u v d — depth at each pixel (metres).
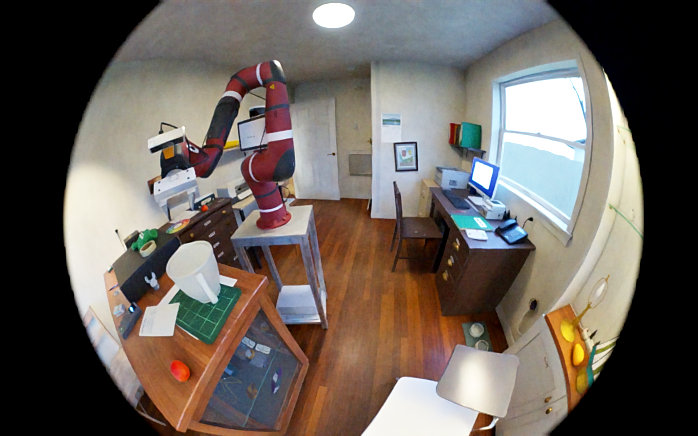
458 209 1.368
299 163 3.417
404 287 1.591
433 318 1.243
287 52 1.355
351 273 1.799
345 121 3.042
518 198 1.042
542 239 0.748
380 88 1.996
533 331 0.447
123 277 0.237
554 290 0.541
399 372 0.874
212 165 0.413
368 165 3.298
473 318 1.156
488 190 1.303
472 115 1.724
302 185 3.633
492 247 0.871
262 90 1.989
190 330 0.289
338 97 2.837
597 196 0.249
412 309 1.355
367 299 1.491
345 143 3.242
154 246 0.437
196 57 0.719
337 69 2.152
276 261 1.961
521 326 0.757
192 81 0.864
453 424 0.282
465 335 1.031
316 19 0.748
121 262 0.295
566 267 0.478
